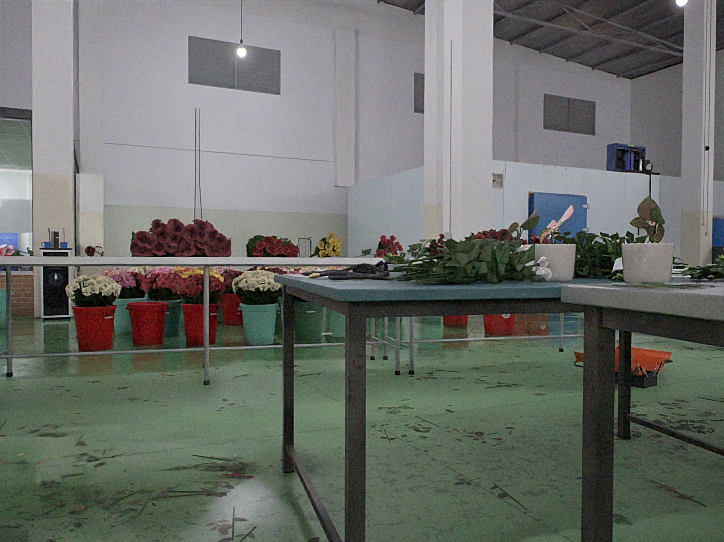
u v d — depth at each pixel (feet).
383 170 54.603
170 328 19.718
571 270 5.534
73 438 8.761
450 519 6.088
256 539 5.639
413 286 4.471
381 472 7.418
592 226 40.922
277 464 7.691
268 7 49.531
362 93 53.490
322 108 51.844
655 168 65.349
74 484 6.986
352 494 4.208
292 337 7.368
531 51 61.844
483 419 9.886
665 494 6.758
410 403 10.959
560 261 5.474
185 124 46.837
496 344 18.570
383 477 7.249
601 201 41.238
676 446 8.497
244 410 10.408
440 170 35.242
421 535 5.733
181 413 10.191
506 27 57.423
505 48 60.365
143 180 45.576
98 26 43.367
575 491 6.835
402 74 55.234
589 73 65.474
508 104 60.699
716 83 58.889
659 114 64.844
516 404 10.915
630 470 7.523
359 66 53.297
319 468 7.550
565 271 5.493
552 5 52.478
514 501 6.546
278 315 22.591
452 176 28.813
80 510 6.269
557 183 39.446
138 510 6.275
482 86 28.560
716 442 8.690
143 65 45.382
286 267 36.726
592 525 3.404
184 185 46.913
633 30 54.852
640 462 7.821
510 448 8.378
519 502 6.520
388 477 7.249
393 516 6.153
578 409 10.569
